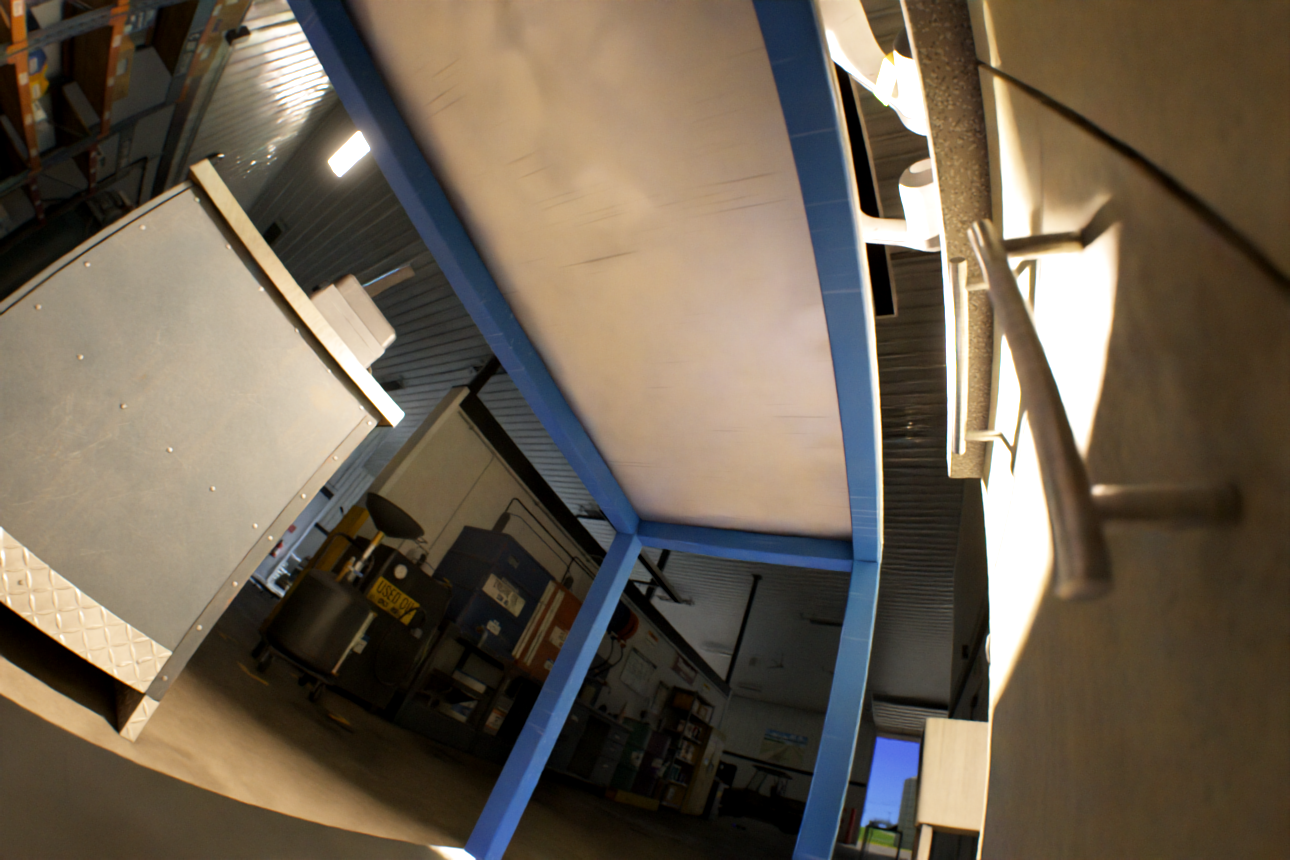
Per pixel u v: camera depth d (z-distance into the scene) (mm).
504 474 4728
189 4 1542
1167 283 88
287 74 3743
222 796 188
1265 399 54
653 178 338
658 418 538
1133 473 115
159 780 155
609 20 262
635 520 710
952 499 7064
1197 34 51
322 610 2023
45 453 491
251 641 2240
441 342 9086
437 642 3167
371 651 2696
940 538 7818
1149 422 104
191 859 119
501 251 442
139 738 557
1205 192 65
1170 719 75
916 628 10628
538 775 494
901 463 6950
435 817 1271
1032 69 153
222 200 749
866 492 451
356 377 1030
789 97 238
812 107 238
